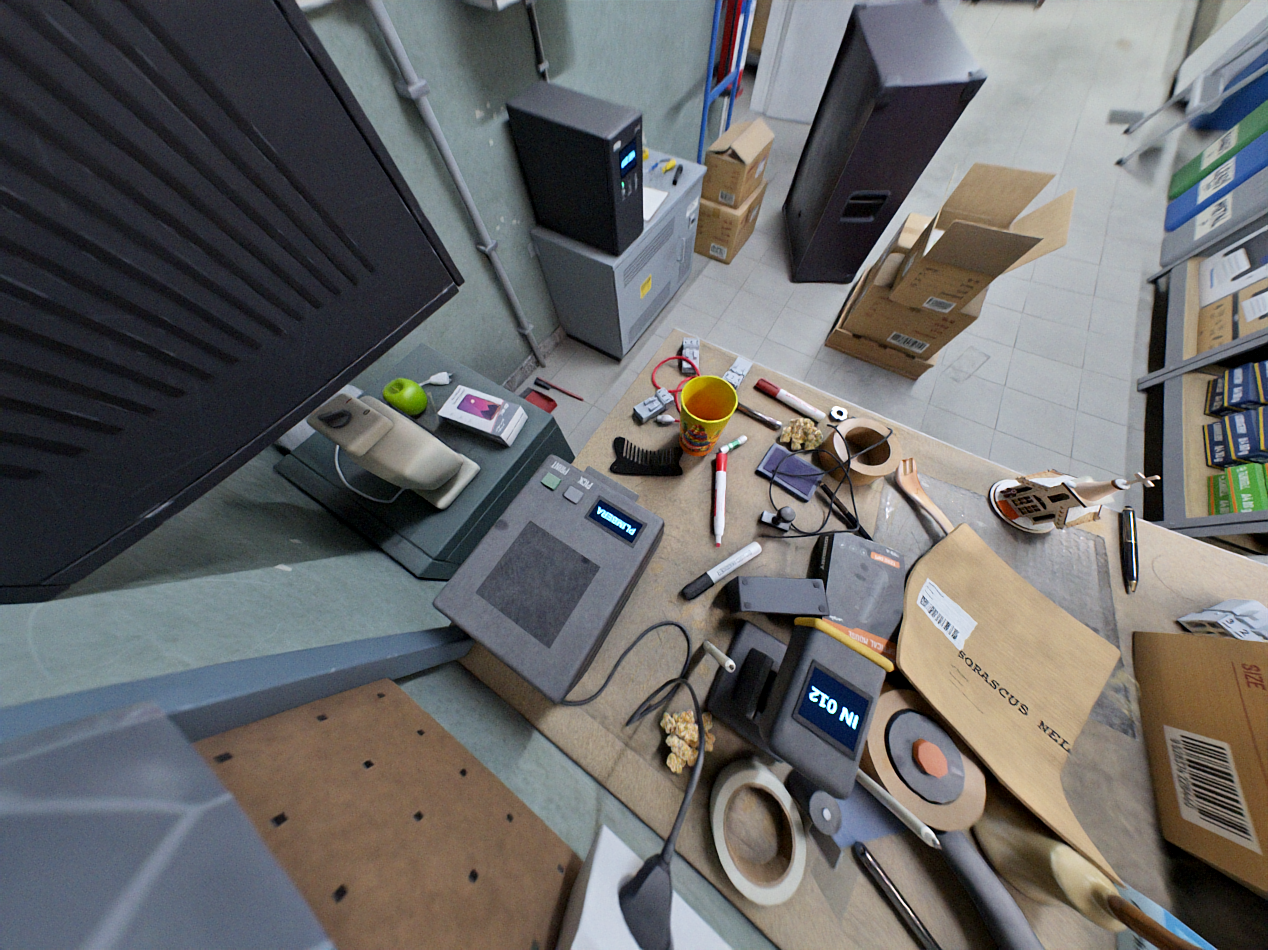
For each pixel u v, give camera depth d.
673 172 1.439
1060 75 2.869
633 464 0.527
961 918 0.336
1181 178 2.181
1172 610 0.445
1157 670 0.403
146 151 0.185
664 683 0.380
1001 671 0.409
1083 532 0.485
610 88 1.313
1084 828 0.362
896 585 0.414
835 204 1.575
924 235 1.339
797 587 0.395
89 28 0.168
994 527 0.488
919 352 1.544
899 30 1.411
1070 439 1.512
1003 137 2.551
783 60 2.498
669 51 1.501
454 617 0.313
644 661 0.419
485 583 0.325
